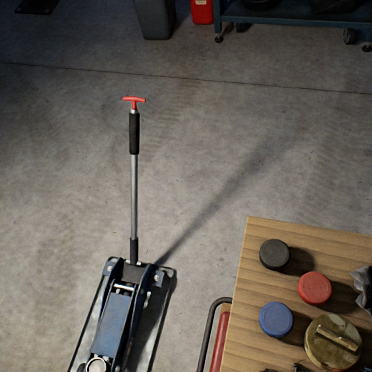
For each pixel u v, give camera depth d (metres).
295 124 1.950
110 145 2.010
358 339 0.756
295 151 1.862
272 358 0.792
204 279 1.573
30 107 2.230
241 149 1.904
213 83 2.171
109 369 1.326
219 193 1.783
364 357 0.775
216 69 2.230
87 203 1.833
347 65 2.132
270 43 2.299
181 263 1.620
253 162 1.854
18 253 1.730
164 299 1.544
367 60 2.135
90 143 2.033
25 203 1.872
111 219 1.772
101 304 1.440
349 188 1.723
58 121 2.145
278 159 1.848
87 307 1.564
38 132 2.117
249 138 1.935
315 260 0.892
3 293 1.636
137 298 1.425
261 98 2.071
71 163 1.974
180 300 1.538
